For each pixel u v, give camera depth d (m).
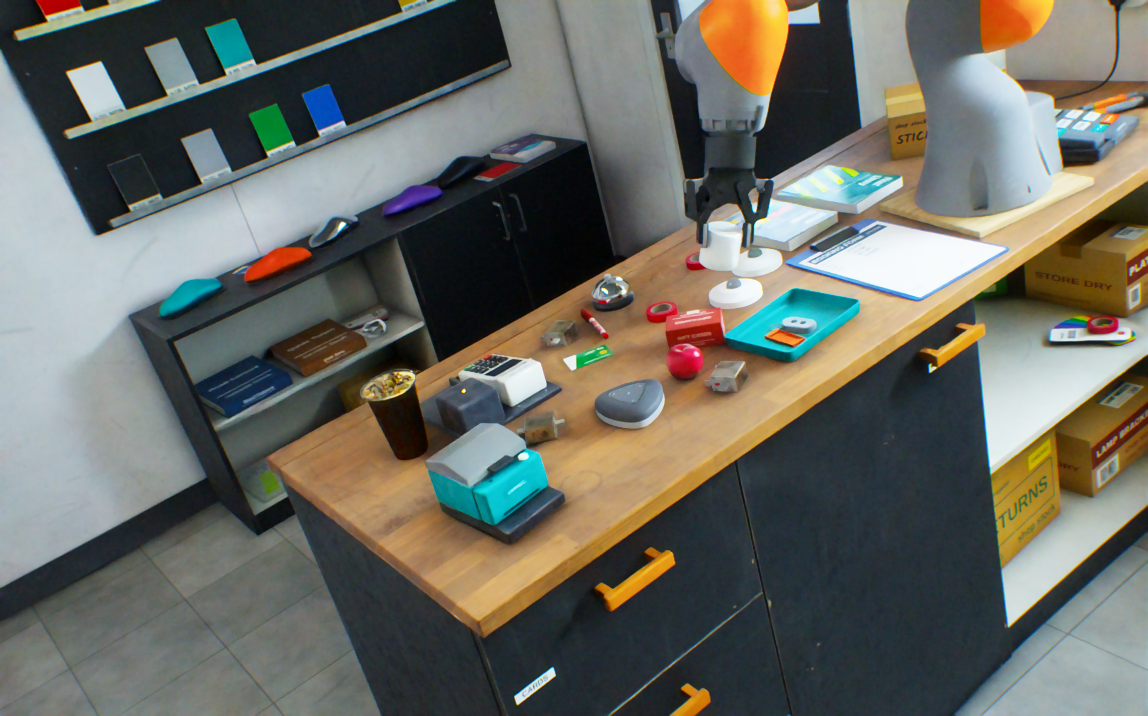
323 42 3.624
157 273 3.549
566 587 1.600
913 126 2.509
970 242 2.097
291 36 3.608
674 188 4.137
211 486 3.818
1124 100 2.484
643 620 1.713
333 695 2.840
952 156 2.155
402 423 1.864
